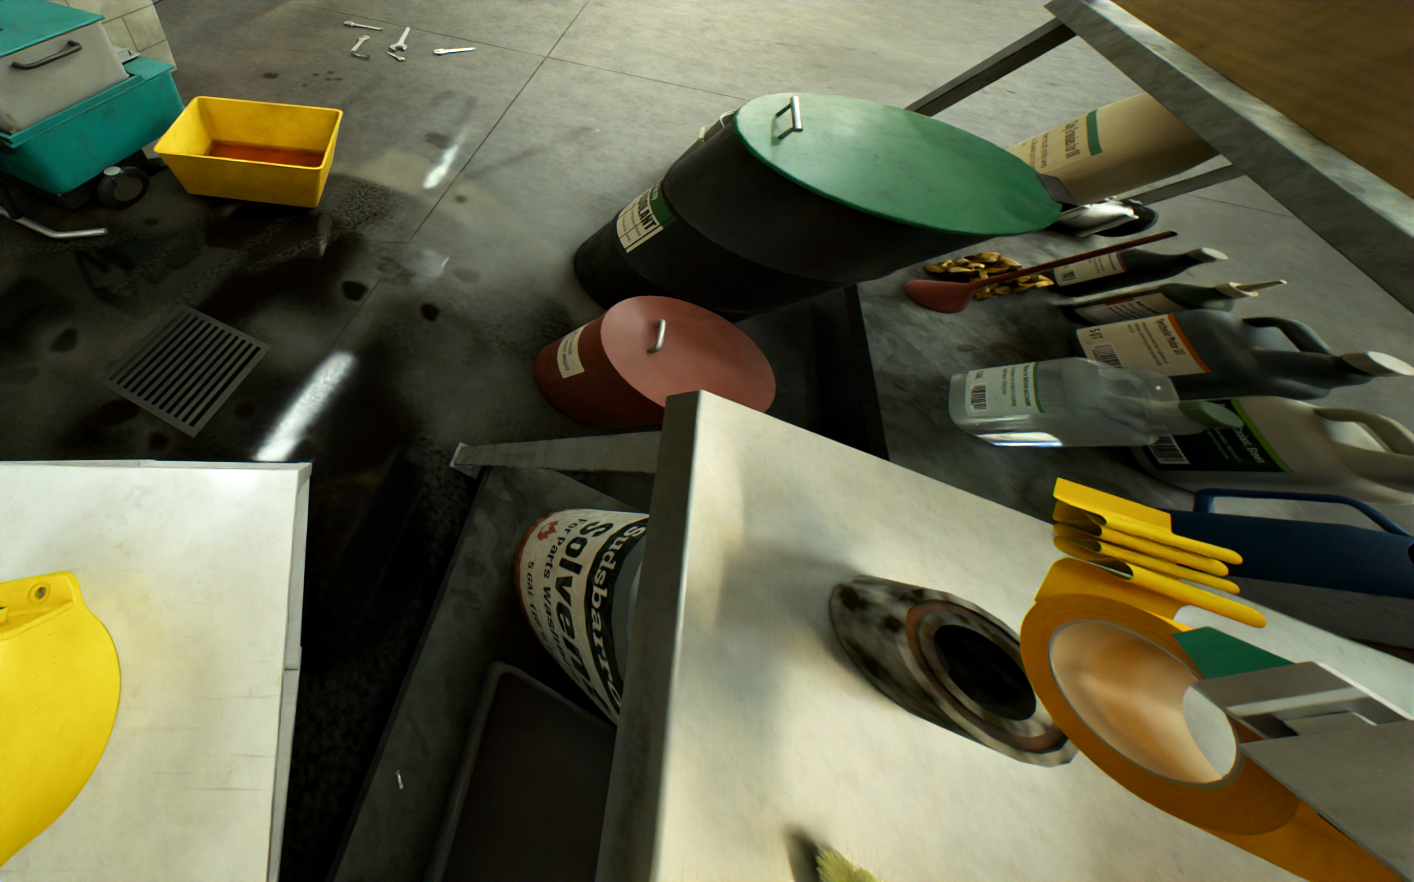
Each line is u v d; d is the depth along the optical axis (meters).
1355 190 0.521
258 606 0.358
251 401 1.109
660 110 2.093
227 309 1.292
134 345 1.207
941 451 0.837
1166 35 0.778
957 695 0.217
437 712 0.593
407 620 0.833
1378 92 0.543
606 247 1.251
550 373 1.079
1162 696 0.192
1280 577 0.619
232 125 1.596
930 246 0.733
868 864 0.202
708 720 0.231
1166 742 0.183
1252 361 0.781
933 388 0.923
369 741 0.730
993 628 0.235
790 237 0.822
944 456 0.831
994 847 0.206
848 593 0.261
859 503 0.302
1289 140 0.591
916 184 0.741
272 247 1.458
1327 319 1.352
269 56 2.383
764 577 0.273
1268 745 0.132
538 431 1.075
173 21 2.666
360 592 0.860
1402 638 0.390
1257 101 0.663
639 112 2.077
